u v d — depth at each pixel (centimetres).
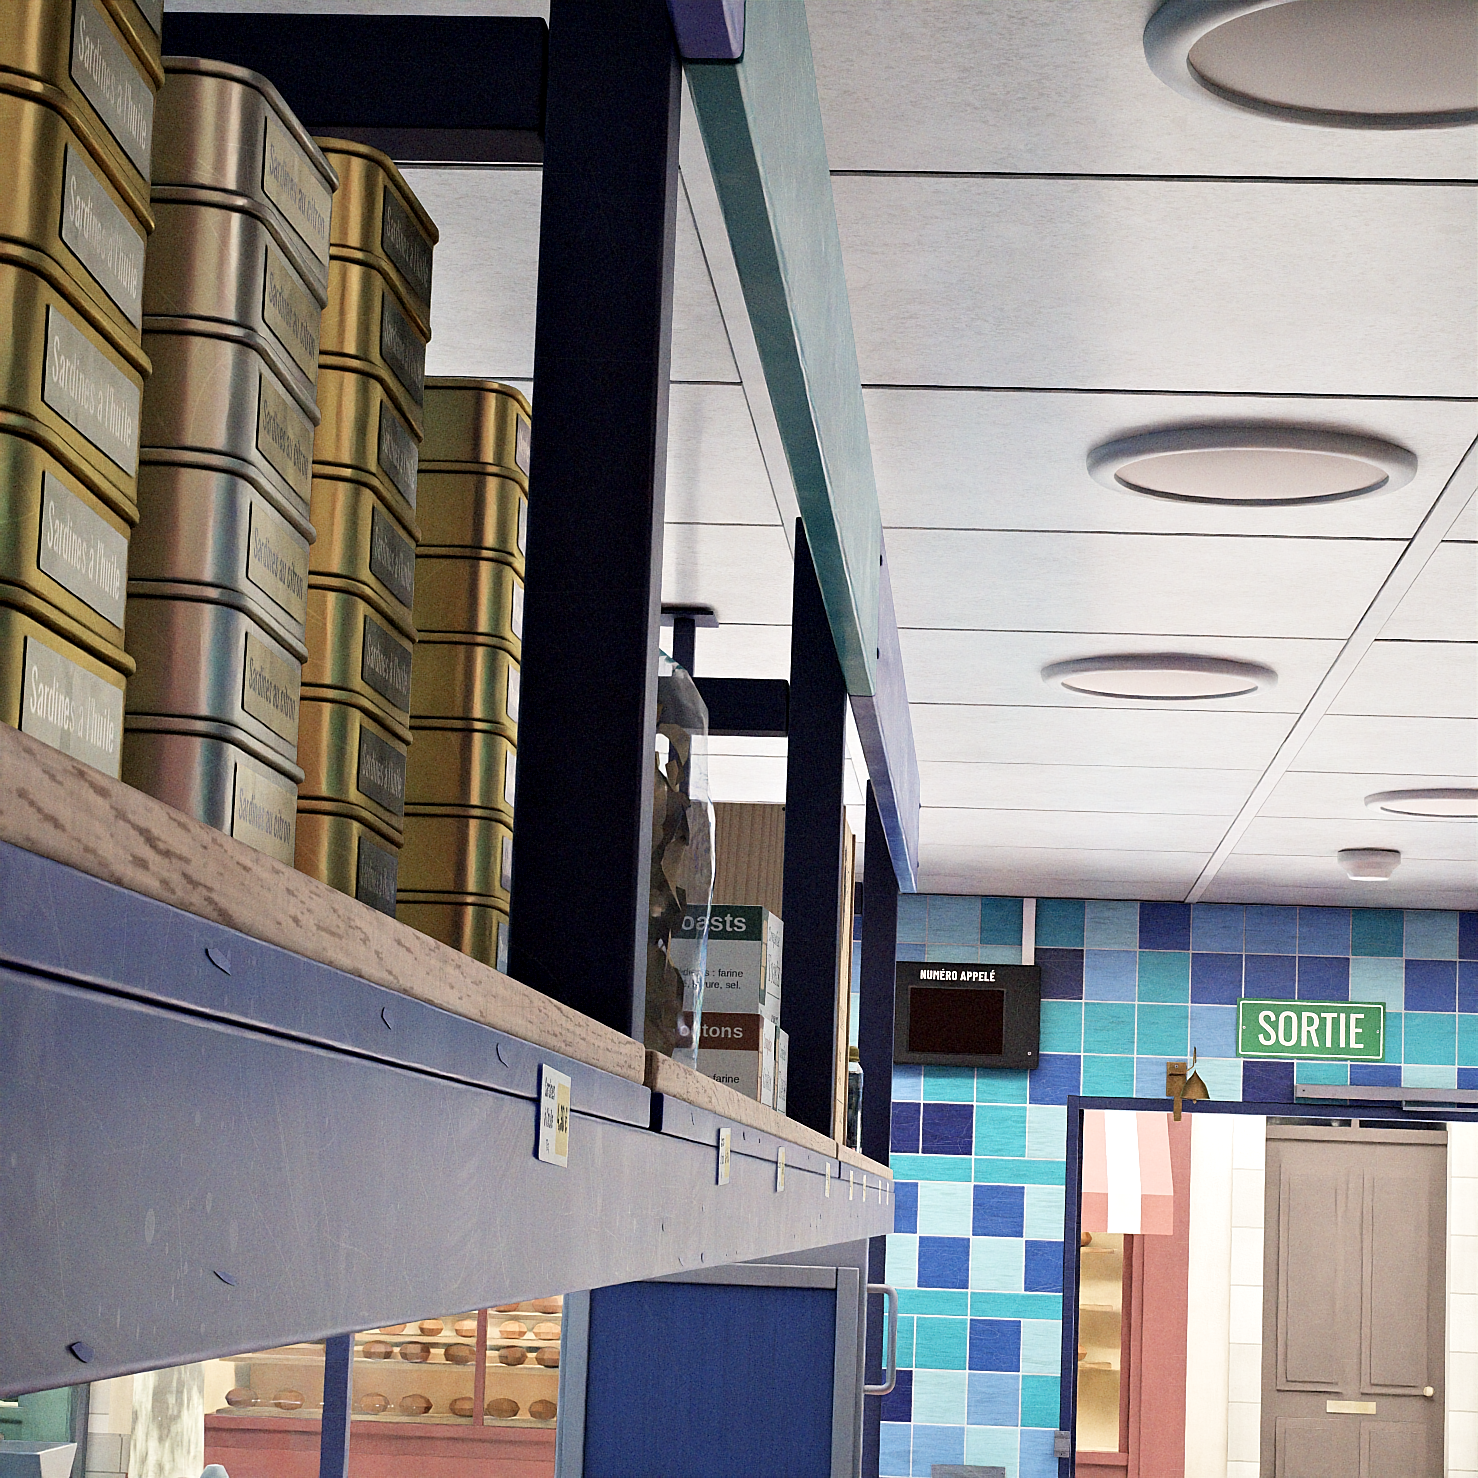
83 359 63.3
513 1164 75.4
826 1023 243.6
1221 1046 737.1
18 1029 36.7
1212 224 238.4
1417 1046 734.5
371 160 93.3
